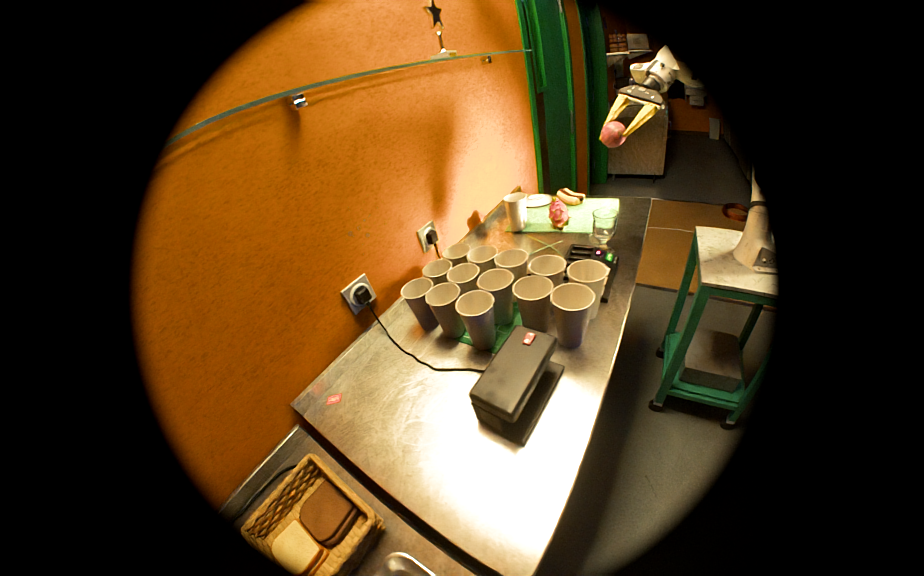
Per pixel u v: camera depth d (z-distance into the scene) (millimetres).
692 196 2771
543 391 568
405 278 910
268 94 491
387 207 797
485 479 474
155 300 410
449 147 960
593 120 3099
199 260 463
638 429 1248
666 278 1959
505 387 497
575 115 2042
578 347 643
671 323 1326
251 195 515
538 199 1269
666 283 1921
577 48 1878
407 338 805
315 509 508
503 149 1257
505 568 362
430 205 940
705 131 4257
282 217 574
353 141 669
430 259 993
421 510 455
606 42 2658
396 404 641
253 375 579
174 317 441
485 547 391
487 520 422
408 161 826
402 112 769
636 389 1404
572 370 601
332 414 658
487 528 413
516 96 1266
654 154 3027
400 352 768
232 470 557
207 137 427
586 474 1165
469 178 1089
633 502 1022
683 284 1178
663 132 2832
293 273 618
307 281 649
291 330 637
